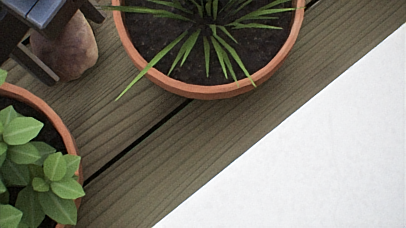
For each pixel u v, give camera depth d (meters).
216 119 0.677
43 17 0.500
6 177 0.530
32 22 0.501
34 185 0.521
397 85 0.400
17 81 0.681
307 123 0.399
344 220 0.386
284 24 0.597
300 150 0.396
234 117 0.677
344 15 0.689
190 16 0.599
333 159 0.394
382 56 0.404
